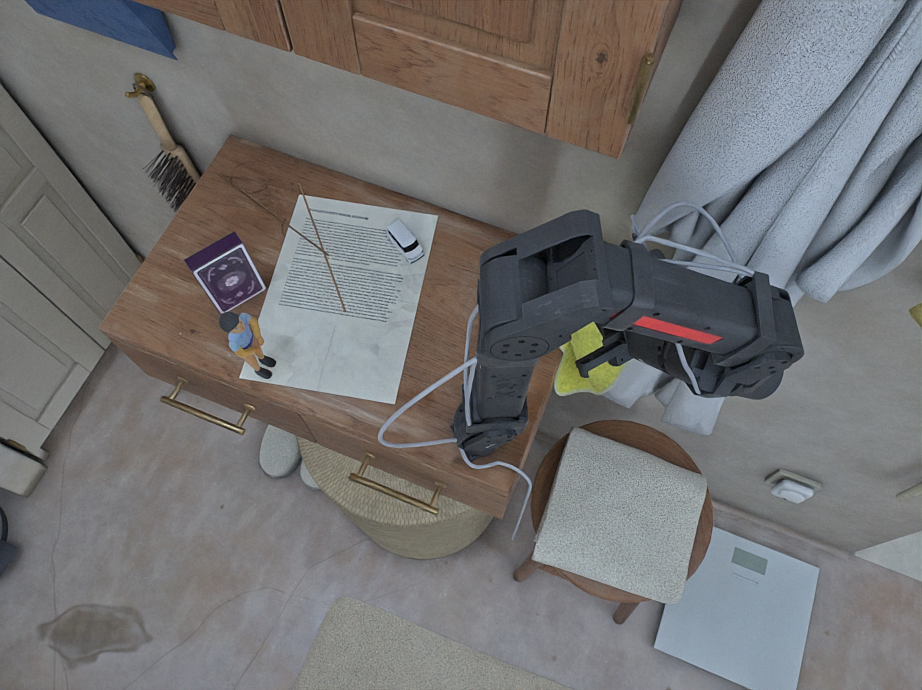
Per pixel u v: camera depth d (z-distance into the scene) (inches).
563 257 24.16
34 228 58.21
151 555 67.22
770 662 62.99
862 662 64.01
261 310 40.60
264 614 65.21
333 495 48.50
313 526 68.36
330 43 24.55
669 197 30.04
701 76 28.38
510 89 23.15
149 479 70.07
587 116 22.88
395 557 67.27
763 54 22.74
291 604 65.57
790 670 62.75
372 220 43.06
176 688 62.78
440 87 24.32
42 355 64.10
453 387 38.86
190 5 25.68
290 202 43.58
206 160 49.89
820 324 39.18
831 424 48.12
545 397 38.72
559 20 20.51
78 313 66.39
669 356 29.99
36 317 61.67
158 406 73.06
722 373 29.59
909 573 67.04
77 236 62.99
